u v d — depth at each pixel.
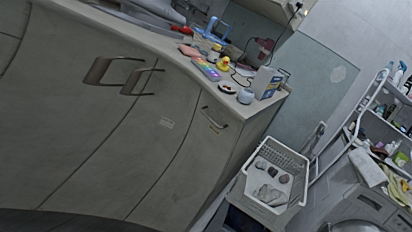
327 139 0.920
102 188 0.409
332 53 0.840
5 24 0.349
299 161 0.763
